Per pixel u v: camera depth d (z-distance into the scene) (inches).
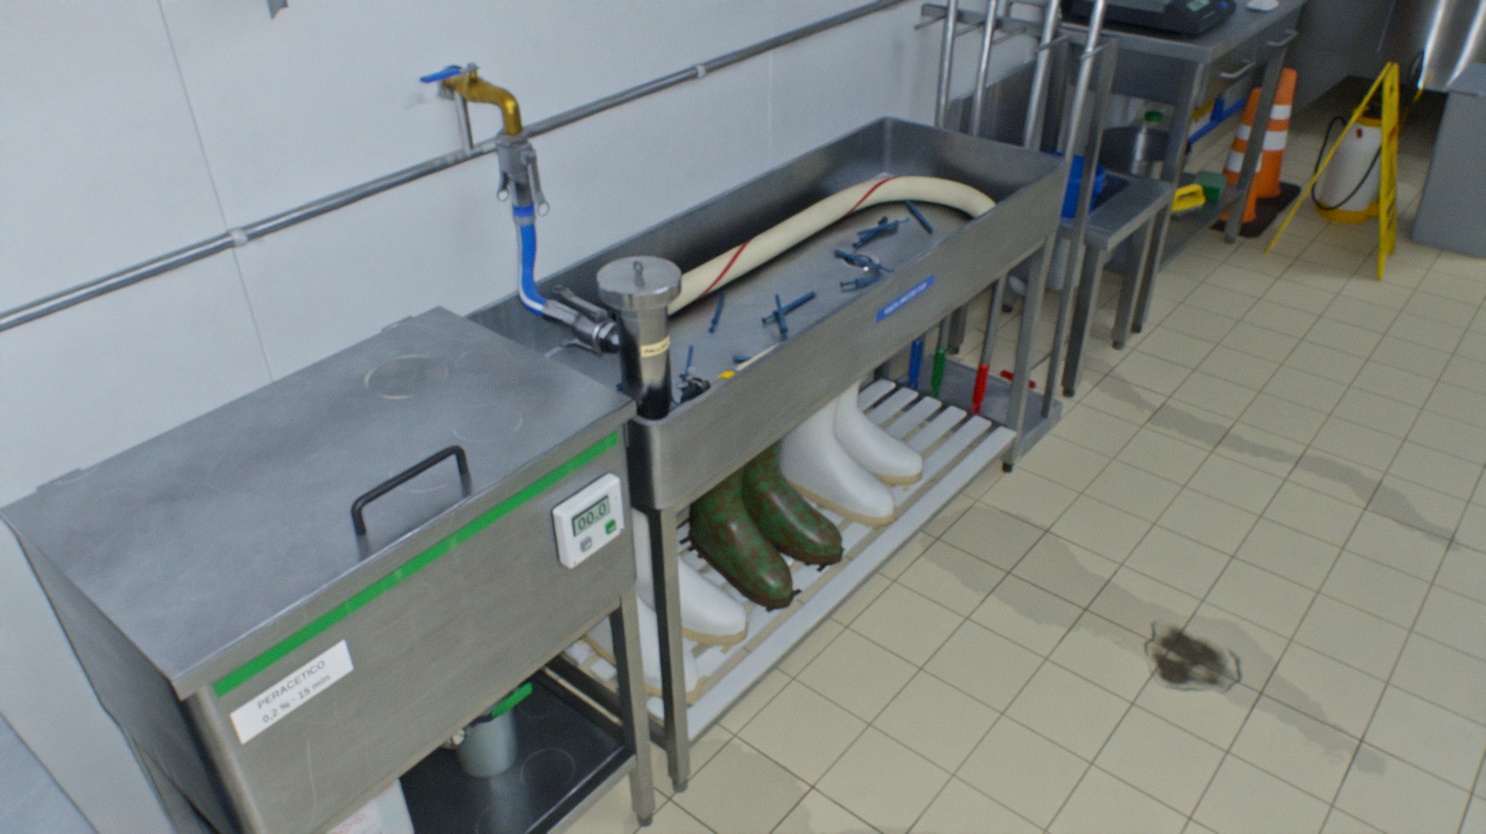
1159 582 92.90
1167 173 116.55
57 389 52.05
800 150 92.19
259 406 54.88
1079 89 91.11
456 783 67.63
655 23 73.88
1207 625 88.66
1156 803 74.85
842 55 92.00
